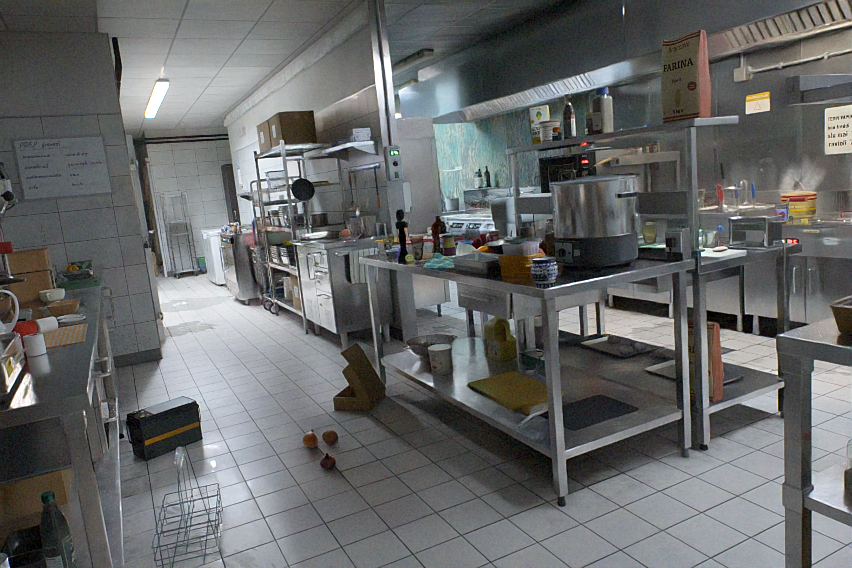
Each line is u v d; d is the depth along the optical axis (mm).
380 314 5201
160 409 3380
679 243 2581
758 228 2852
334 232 5572
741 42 4742
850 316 1295
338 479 2860
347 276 5036
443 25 5892
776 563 1986
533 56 5556
